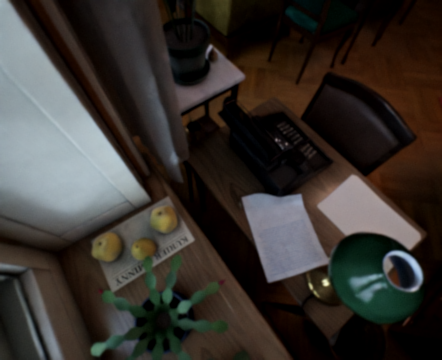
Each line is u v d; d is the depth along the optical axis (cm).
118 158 48.2
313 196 86.4
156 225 62.6
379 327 103.0
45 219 51.4
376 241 49.6
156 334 48.2
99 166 47.0
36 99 30.5
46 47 30.9
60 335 47.4
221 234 149.5
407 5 270.7
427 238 149.9
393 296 44.0
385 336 99.3
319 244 78.5
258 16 201.3
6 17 22.8
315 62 223.0
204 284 61.8
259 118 87.8
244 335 56.8
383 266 44.8
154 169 76.8
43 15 30.7
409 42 239.4
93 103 44.6
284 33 242.2
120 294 60.4
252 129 81.6
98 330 56.8
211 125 135.5
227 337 56.6
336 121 95.0
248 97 201.6
